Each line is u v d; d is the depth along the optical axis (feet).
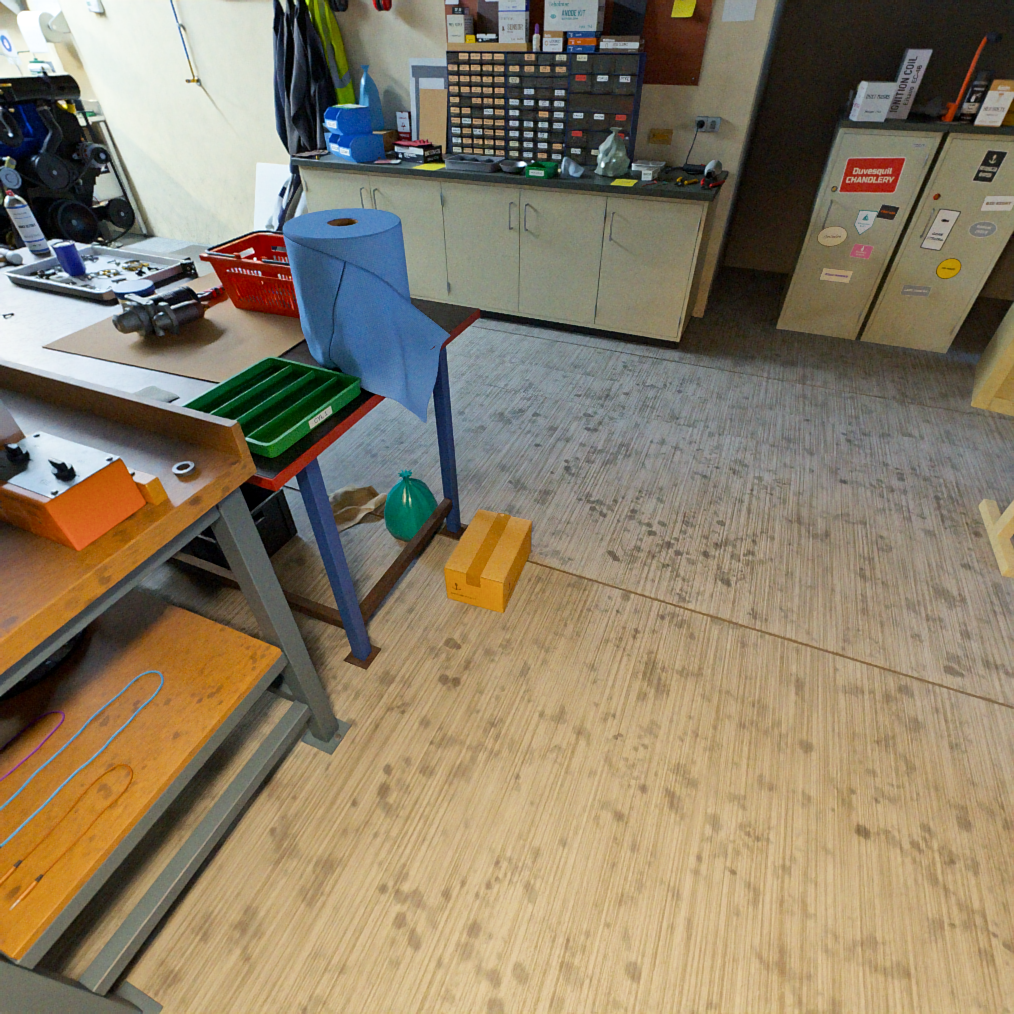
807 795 4.469
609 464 7.864
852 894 3.958
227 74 12.654
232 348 4.696
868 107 8.851
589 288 10.449
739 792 4.488
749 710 5.027
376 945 3.742
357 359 4.051
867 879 4.028
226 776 4.589
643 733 4.864
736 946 3.735
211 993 3.557
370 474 7.695
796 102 11.959
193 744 3.318
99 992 3.109
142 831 3.100
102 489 2.443
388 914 3.873
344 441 8.311
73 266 5.988
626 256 9.843
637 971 3.637
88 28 13.301
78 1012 2.985
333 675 5.304
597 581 6.227
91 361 4.544
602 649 5.522
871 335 10.828
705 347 10.739
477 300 11.515
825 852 4.160
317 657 5.456
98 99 14.403
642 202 9.226
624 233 9.625
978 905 3.908
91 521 2.434
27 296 5.651
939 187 9.133
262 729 4.897
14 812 3.032
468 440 8.327
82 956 3.700
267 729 4.896
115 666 3.725
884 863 4.105
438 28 10.506
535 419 8.771
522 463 7.885
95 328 5.013
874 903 3.918
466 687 5.206
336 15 11.048
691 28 9.099
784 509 7.124
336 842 4.216
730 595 6.045
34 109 8.835
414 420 8.753
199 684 3.622
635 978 3.610
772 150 12.612
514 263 10.722
